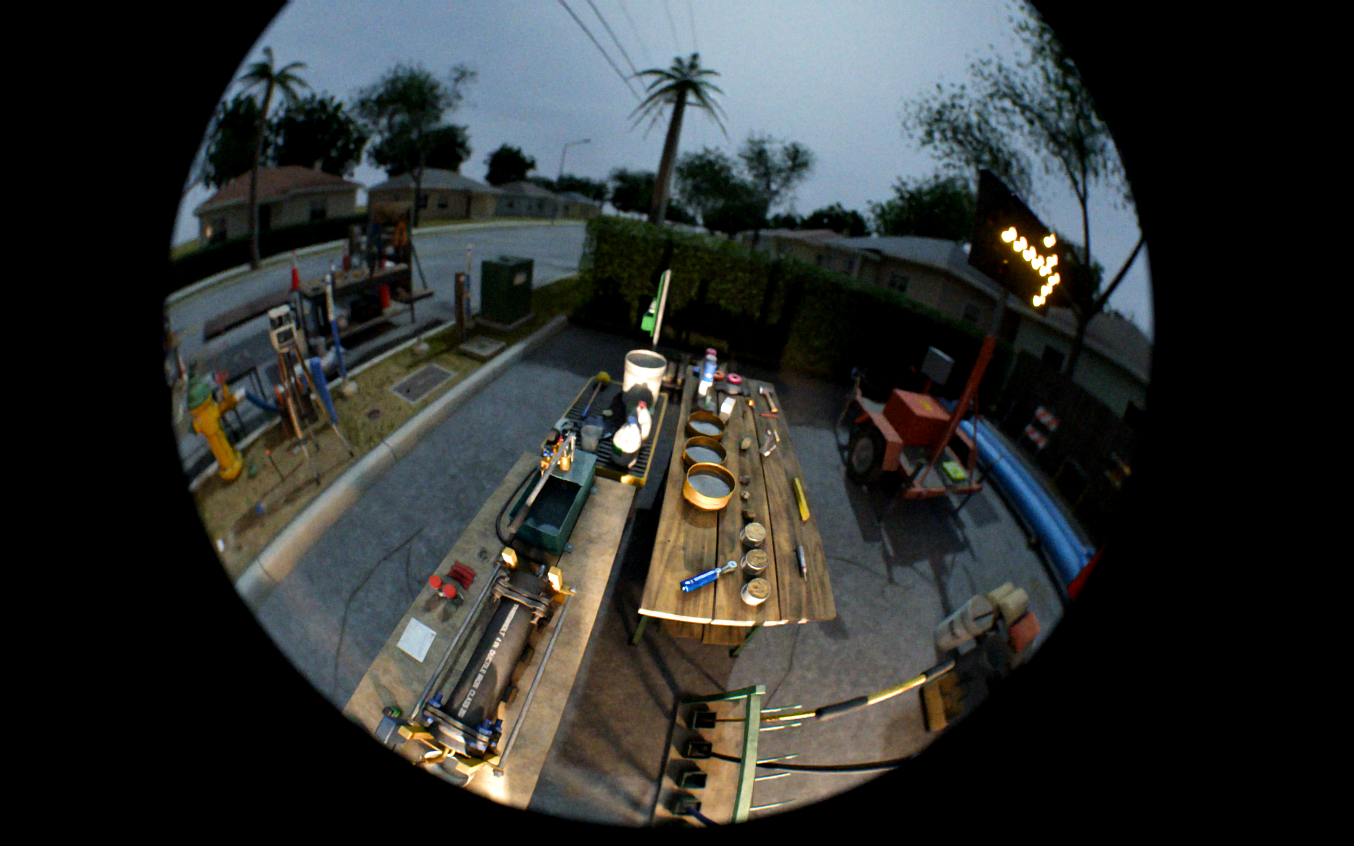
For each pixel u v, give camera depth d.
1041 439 1.975
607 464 1.703
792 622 0.604
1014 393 3.295
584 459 1.240
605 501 1.237
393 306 3.410
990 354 1.523
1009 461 1.970
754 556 0.820
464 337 3.137
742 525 1.000
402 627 0.384
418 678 0.244
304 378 1.534
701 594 0.707
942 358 2.431
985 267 1.257
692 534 0.942
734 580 0.763
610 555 0.974
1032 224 0.994
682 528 0.964
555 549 0.889
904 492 1.627
